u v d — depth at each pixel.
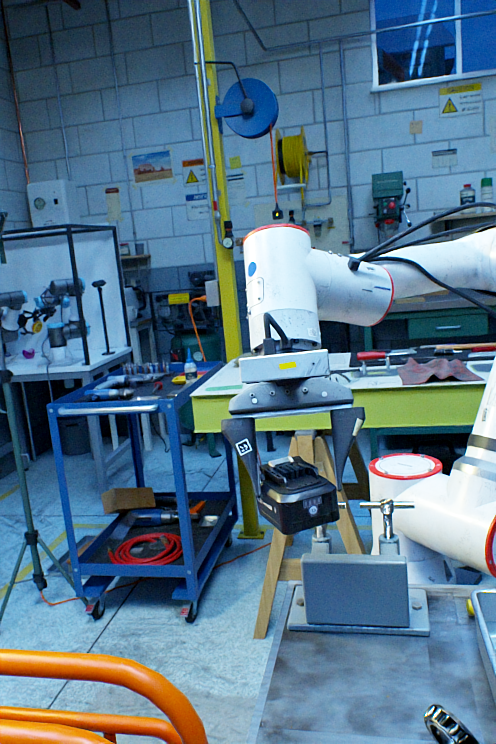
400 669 0.687
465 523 0.875
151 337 4.413
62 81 4.231
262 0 3.868
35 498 3.567
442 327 3.406
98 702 1.857
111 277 3.749
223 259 2.594
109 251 3.721
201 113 2.514
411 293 0.963
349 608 0.751
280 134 3.884
